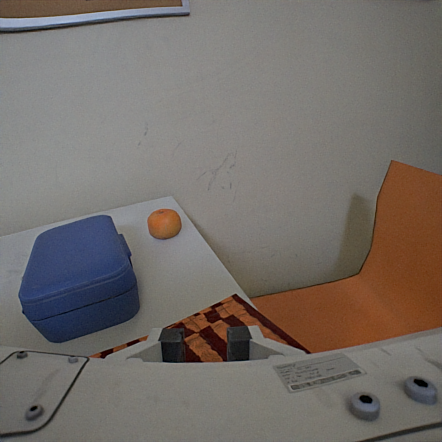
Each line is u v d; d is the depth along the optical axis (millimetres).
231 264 894
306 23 690
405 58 868
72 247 310
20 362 58
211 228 821
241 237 871
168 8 546
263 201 853
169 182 727
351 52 777
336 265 1098
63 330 245
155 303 314
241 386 56
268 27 661
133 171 683
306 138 830
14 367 56
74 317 246
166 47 598
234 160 771
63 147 596
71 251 300
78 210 663
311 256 1019
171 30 585
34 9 454
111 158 651
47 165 595
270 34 671
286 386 55
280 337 236
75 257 285
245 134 755
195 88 662
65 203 644
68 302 239
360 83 832
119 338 262
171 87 641
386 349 65
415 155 1075
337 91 811
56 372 56
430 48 897
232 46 651
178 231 475
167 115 663
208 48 633
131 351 88
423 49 885
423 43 875
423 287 477
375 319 557
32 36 478
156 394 53
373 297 609
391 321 527
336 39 742
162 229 453
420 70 918
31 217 619
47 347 246
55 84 535
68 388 50
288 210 901
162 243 462
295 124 799
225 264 885
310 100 788
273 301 686
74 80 550
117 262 271
